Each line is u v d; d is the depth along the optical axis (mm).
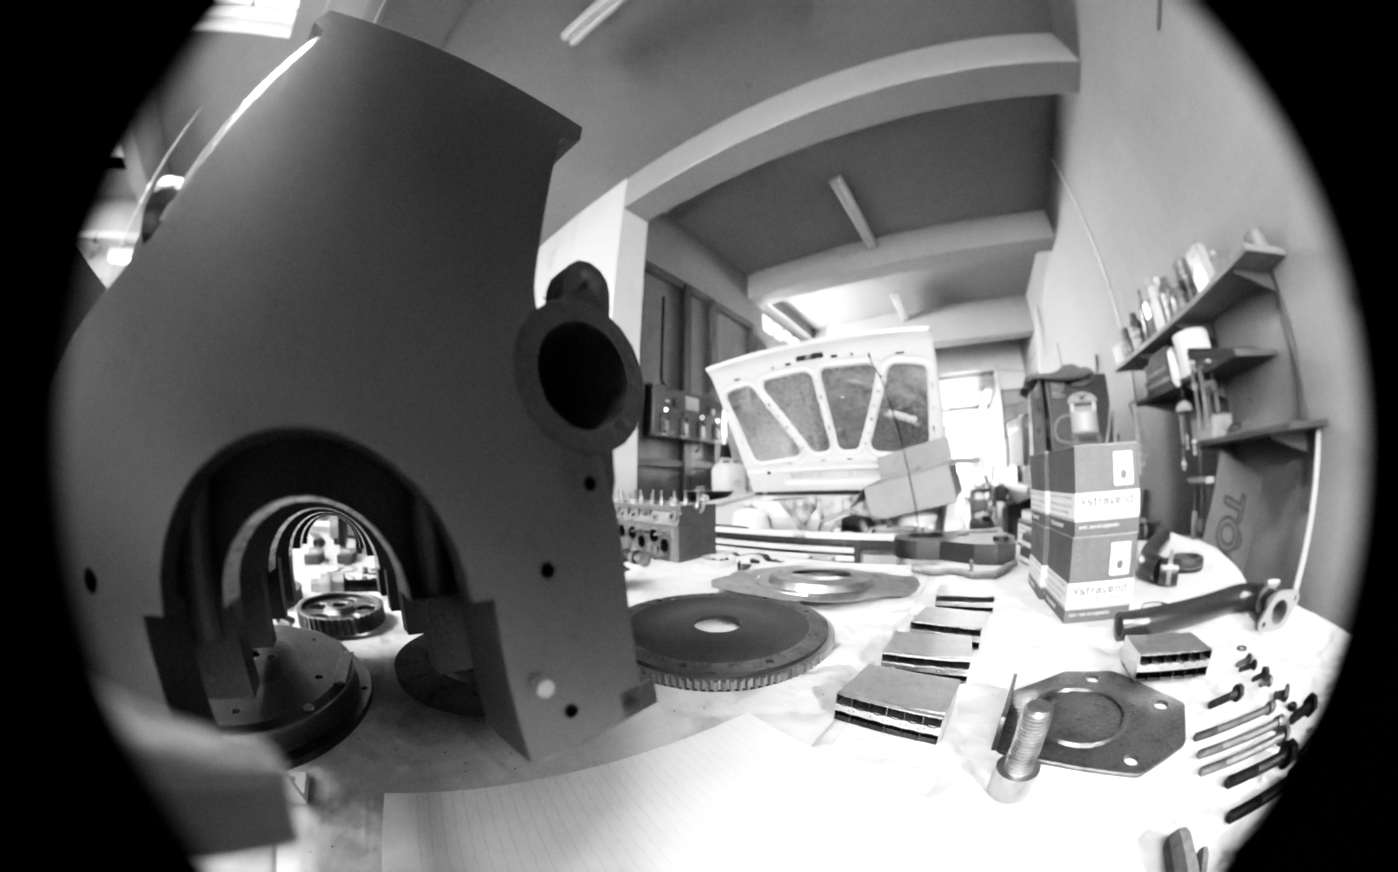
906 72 1355
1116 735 101
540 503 111
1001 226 2765
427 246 85
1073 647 243
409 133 72
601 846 117
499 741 194
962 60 1117
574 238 3262
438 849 81
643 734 232
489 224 104
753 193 3109
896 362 1783
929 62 1250
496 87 100
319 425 58
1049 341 3541
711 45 1510
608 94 1878
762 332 4912
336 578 358
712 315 4029
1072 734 129
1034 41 764
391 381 76
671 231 3501
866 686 244
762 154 2221
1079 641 249
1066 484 341
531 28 1171
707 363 3982
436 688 216
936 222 3180
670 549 906
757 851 117
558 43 1348
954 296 4748
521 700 89
